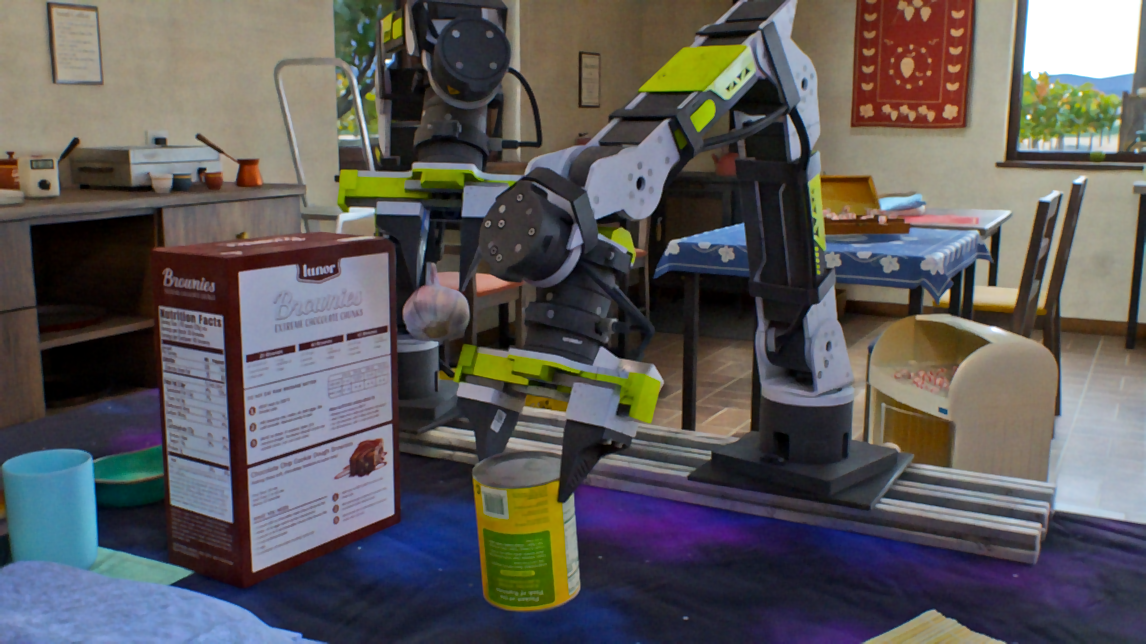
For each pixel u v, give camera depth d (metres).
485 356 0.910
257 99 3.997
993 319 3.976
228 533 0.950
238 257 0.909
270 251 0.944
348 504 1.045
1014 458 2.590
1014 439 2.581
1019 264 5.984
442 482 1.231
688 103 0.907
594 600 0.934
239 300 0.914
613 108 6.525
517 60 5.555
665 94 0.942
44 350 3.294
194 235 3.132
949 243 3.265
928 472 1.174
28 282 2.686
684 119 0.897
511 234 0.820
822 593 0.949
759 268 1.108
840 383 1.147
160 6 3.583
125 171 3.135
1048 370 2.568
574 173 0.881
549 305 0.845
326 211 3.915
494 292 4.325
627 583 0.968
